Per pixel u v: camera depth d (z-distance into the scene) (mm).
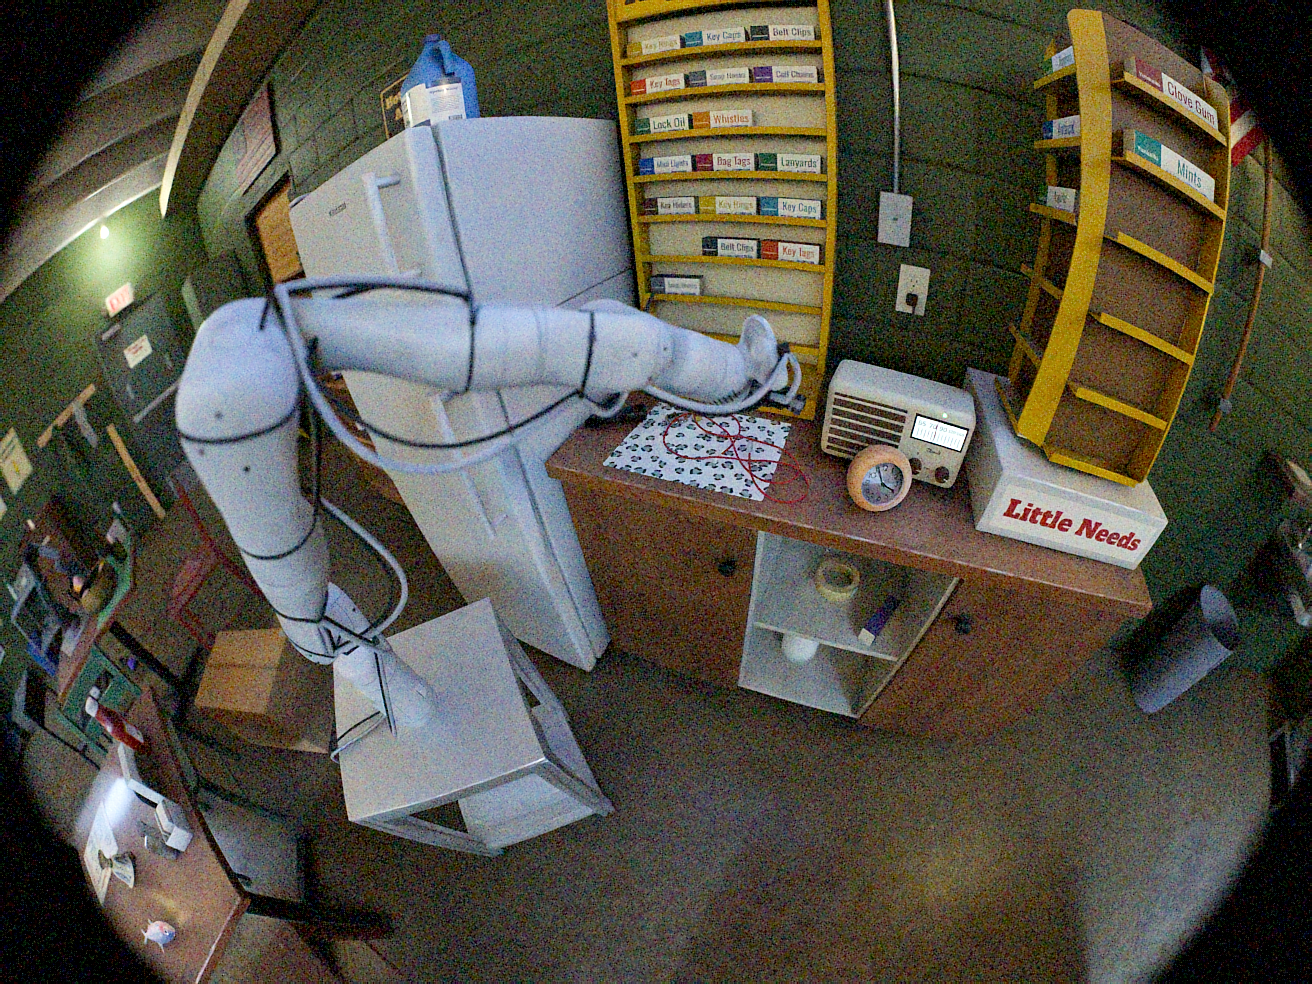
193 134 877
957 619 669
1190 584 707
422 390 749
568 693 1334
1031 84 369
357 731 600
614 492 818
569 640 1217
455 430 780
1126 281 322
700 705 1273
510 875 856
